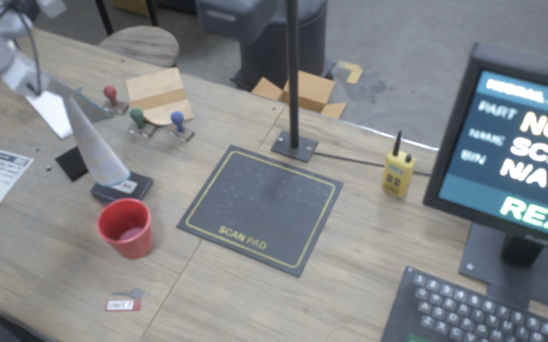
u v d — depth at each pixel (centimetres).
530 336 93.6
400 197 115.6
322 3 223.7
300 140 126.7
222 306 102.3
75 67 148.1
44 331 100.8
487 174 82.1
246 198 117.5
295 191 118.1
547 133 73.5
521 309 96.9
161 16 319.4
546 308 99.3
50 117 134.9
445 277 104.1
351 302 101.7
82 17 322.3
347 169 121.7
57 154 128.4
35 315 102.9
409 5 315.5
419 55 287.4
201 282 105.7
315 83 214.1
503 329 94.2
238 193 118.4
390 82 275.4
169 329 100.0
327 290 103.5
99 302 104.0
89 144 95.9
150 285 105.8
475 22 302.9
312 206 115.4
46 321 102.0
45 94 140.3
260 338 98.1
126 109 135.5
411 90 271.0
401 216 113.2
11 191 122.0
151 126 130.2
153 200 118.6
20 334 144.5
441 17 307.1
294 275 105.5
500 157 79.2
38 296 105.3
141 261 109.2
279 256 108.1
